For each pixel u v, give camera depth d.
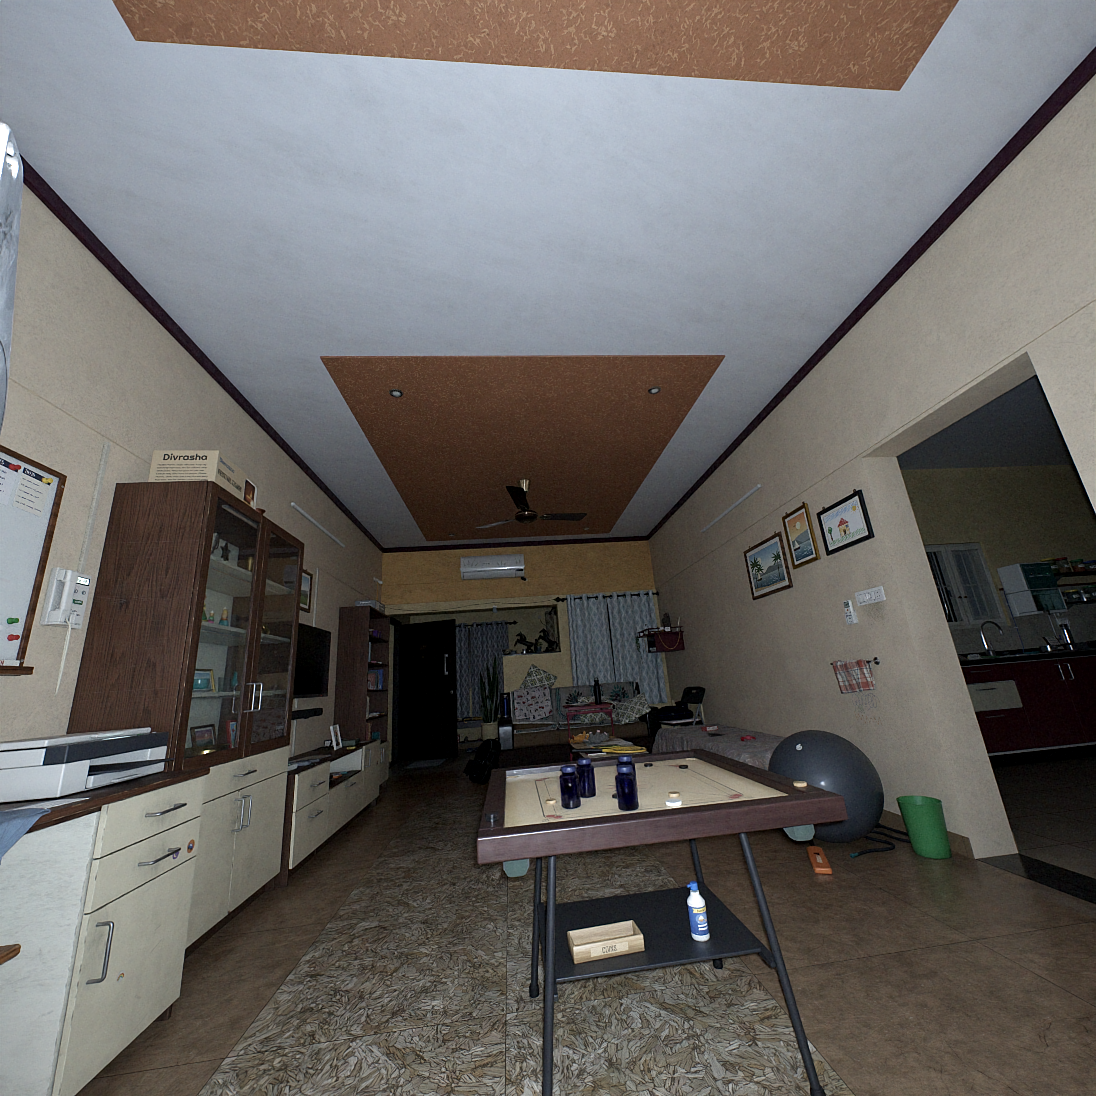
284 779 2.640
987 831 2.256
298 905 2.302
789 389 3.388
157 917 1.476
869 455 2.772
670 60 1.554
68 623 1.731
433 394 3.206
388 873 2.620
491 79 1.575
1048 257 1.801
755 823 1.065
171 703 1.842
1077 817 2.633
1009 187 1.923
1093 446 1.702
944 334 2.230
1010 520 5.161
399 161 1.796
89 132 1.631
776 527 3.696
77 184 1.787
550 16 1.428
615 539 6.864
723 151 1.852
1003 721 3.908
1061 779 3.377
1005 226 1.945
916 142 1.875
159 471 2.183
